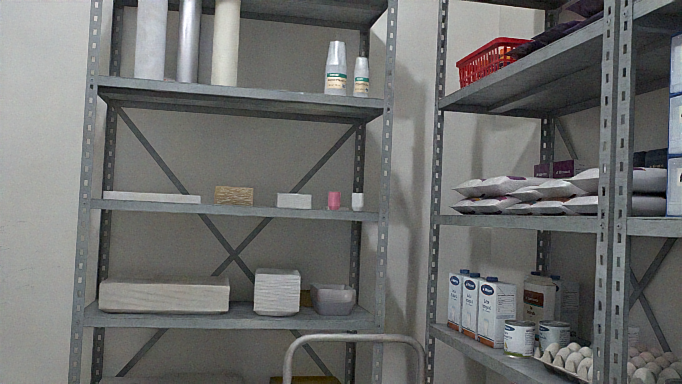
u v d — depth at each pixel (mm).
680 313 1487
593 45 1316
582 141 1924
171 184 2284
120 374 2222
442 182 2483
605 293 1096
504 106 1940
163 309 1924
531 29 2279
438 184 2011
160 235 2272
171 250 2278
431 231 1985
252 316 1968
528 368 1422
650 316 1574
